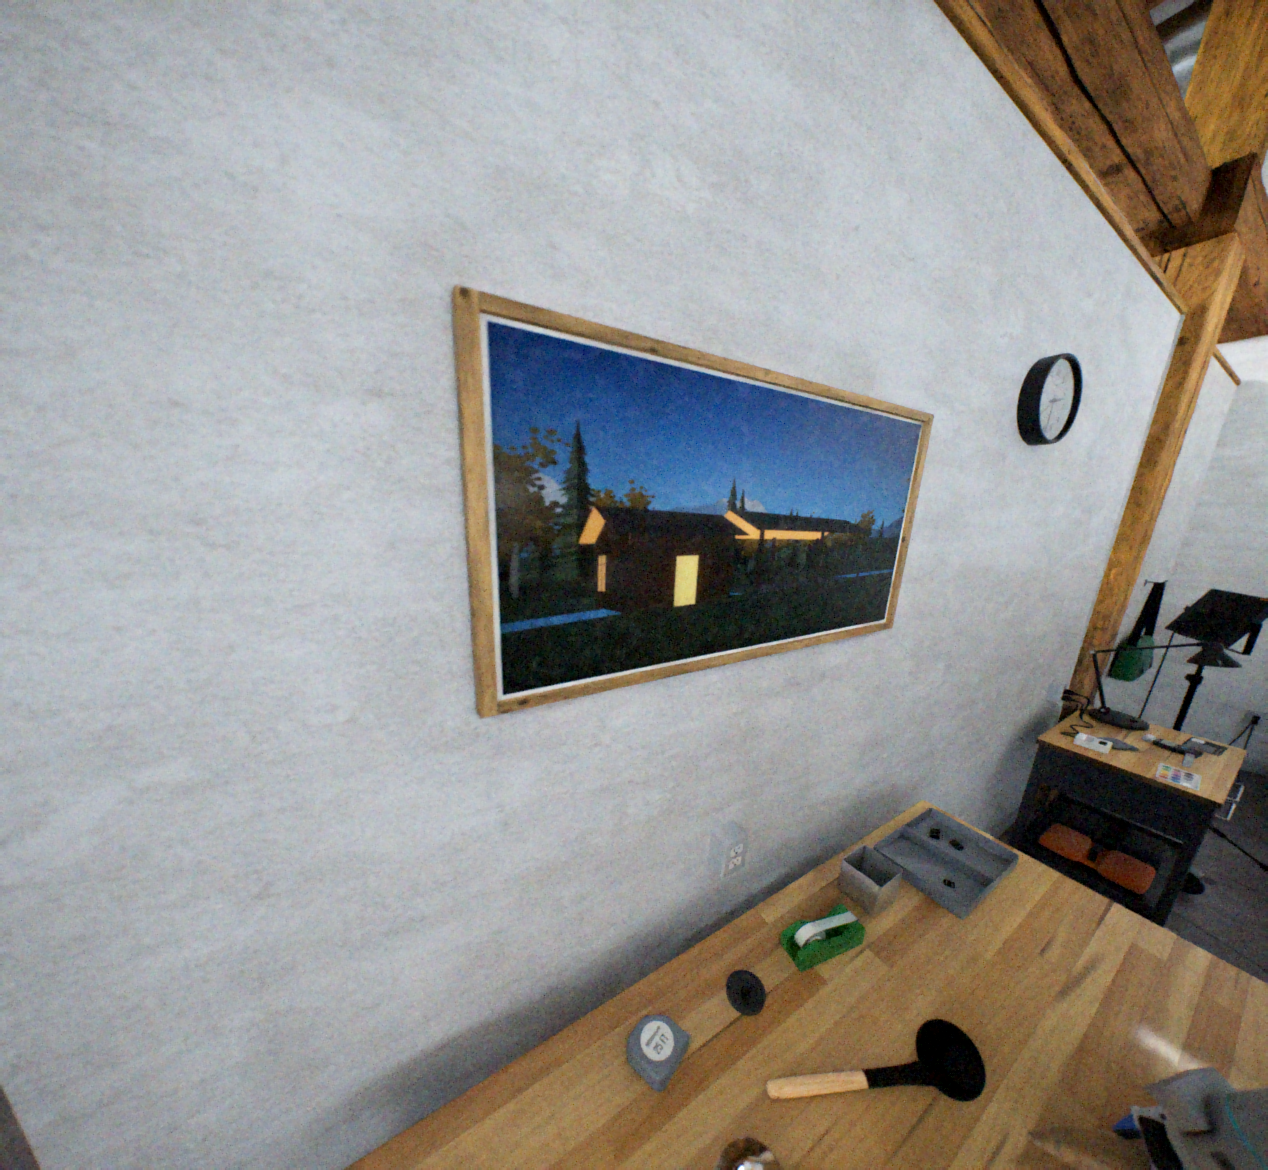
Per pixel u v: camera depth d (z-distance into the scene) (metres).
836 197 0.665
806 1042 0.650
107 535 0.354
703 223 0.561
